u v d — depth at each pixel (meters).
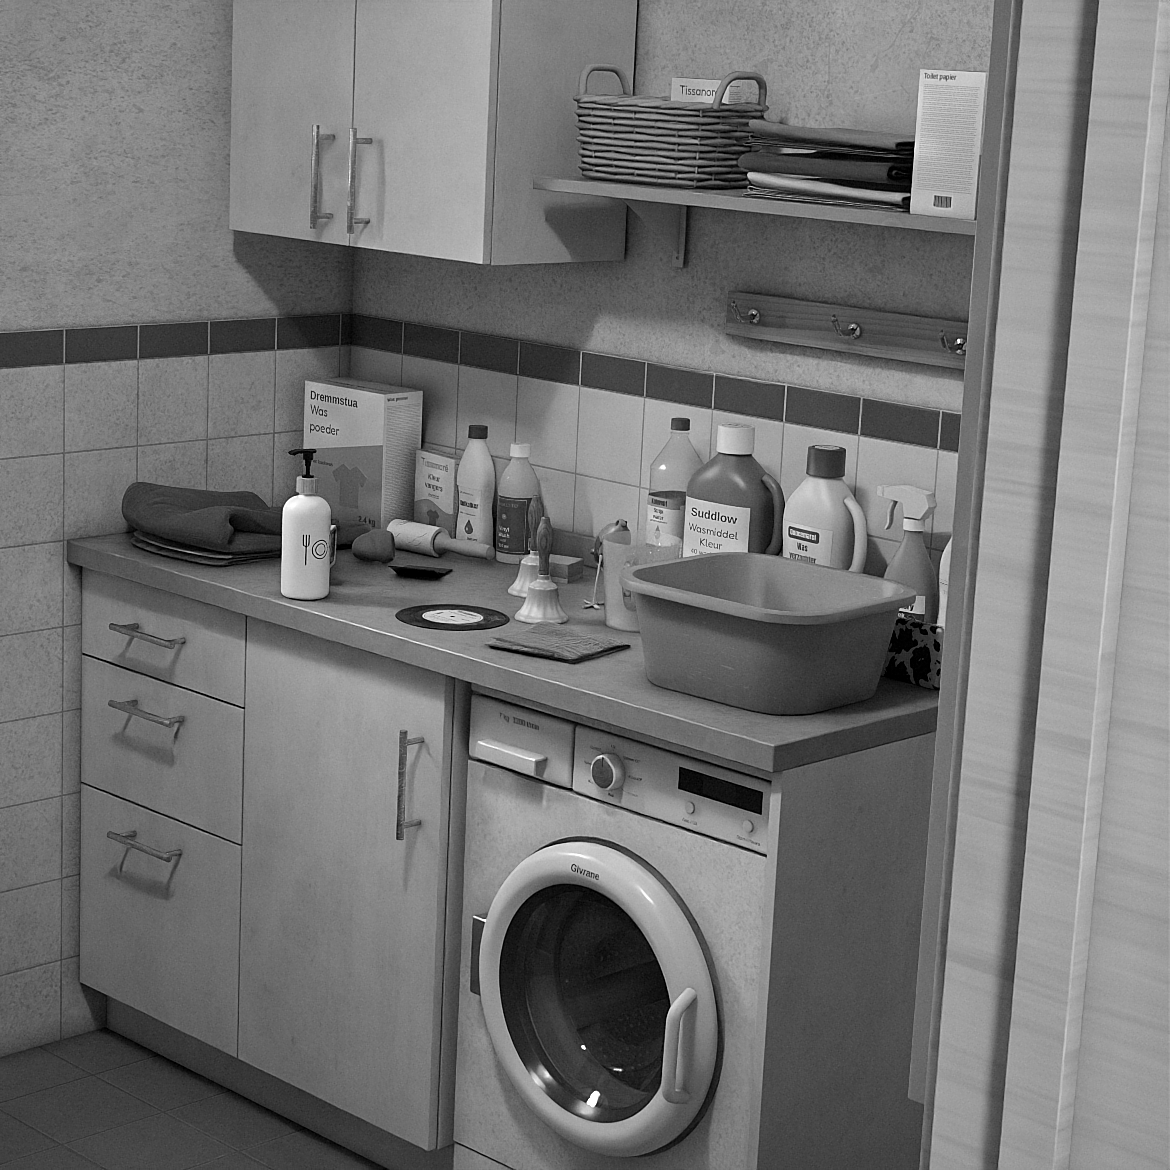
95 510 4.413
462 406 4.564
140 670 4.326
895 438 3.900
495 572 4.288
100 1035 4.595
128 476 4.450
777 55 3.983
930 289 3.832
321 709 4.000
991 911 1.100
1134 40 0.989
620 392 4.291
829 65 3.915
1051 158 1.035
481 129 3.989
